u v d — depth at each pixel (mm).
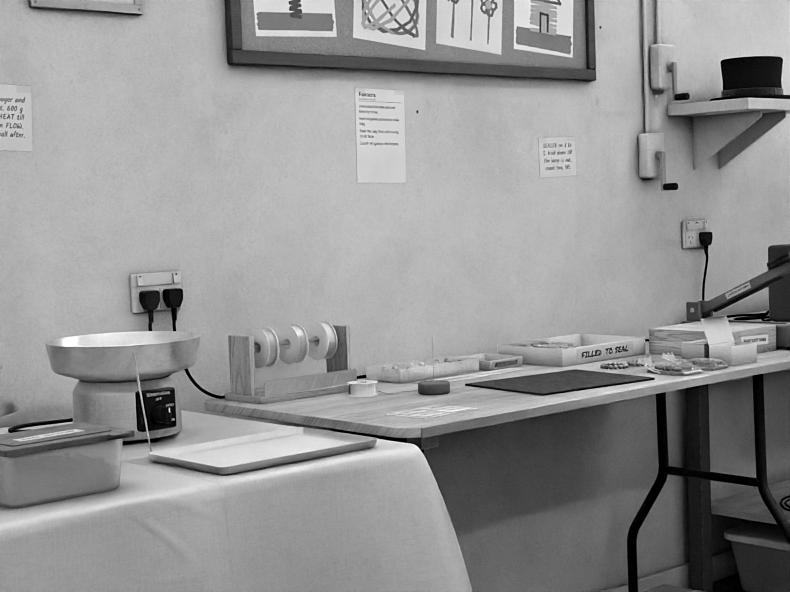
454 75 3369
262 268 3001
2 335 2605
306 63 3040
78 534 1814
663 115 3912
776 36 4275
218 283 2926
